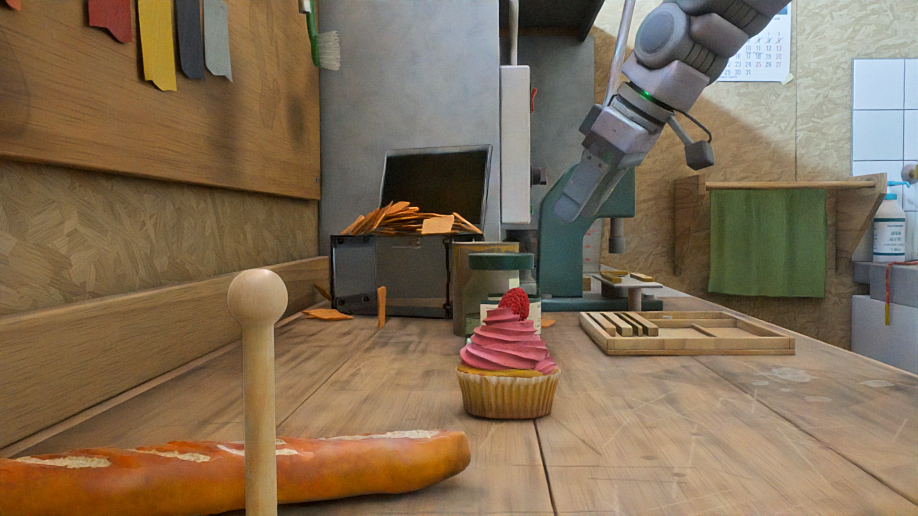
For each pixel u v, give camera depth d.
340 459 0.334
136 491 0.309
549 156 2.376
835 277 2.366
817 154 2.350
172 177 0.661
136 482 0.310
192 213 0.759
